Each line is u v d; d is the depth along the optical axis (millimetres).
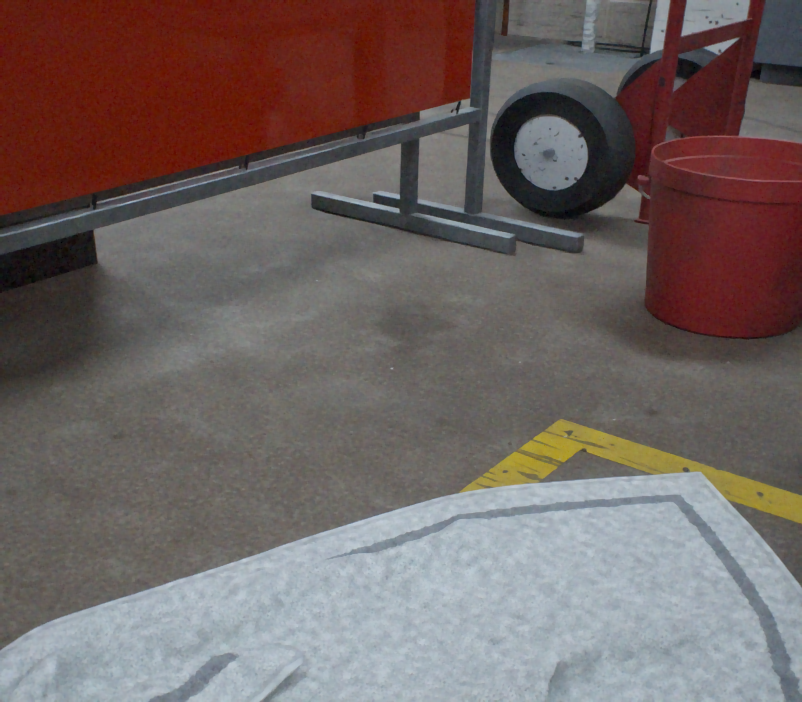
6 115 1037
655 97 1752
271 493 1019
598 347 1349
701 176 1287
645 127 1781
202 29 1197
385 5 1436
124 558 920
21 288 1497
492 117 2605
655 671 798
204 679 759
